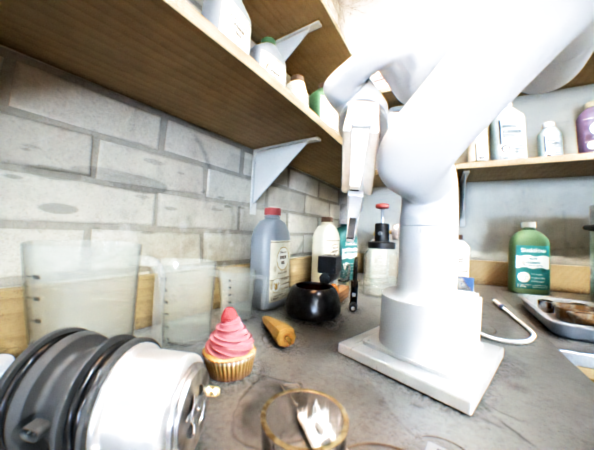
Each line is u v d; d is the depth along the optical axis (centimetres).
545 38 15.8
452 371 24.3
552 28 15.4
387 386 25.2
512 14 16.6
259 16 56.2
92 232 34.7
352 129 24.8
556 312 43.8
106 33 24.3
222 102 40.7
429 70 30.5
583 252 68.3
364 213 112.7
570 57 19.7
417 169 22.6
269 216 56.4
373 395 23.7
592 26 16.3
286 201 80.3
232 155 60.1
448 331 26.0
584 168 61.7
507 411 20.3
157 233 43.9
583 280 65.8
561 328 35.6
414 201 30.3
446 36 28.2
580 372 25.7
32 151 28.2
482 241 85.2
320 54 69.5
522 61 16.7
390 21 108.8
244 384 25.2
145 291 38.4
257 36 63.0
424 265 29.2
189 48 27.3
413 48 29.3
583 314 38.0
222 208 57.5
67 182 31.7
